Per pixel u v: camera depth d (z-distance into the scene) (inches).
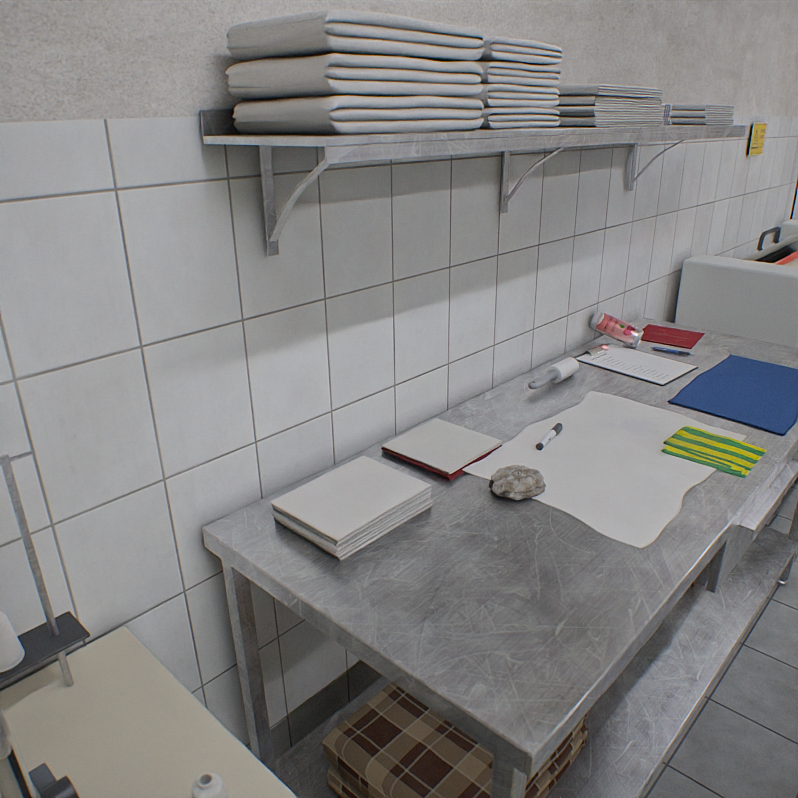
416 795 51.03
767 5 108.02
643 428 64.75
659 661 72.45
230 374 48.98
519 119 50.21
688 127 67.16
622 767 60.48
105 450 43.25
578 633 39.35
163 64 39.35
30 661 38.15
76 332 39.86
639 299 99.21
